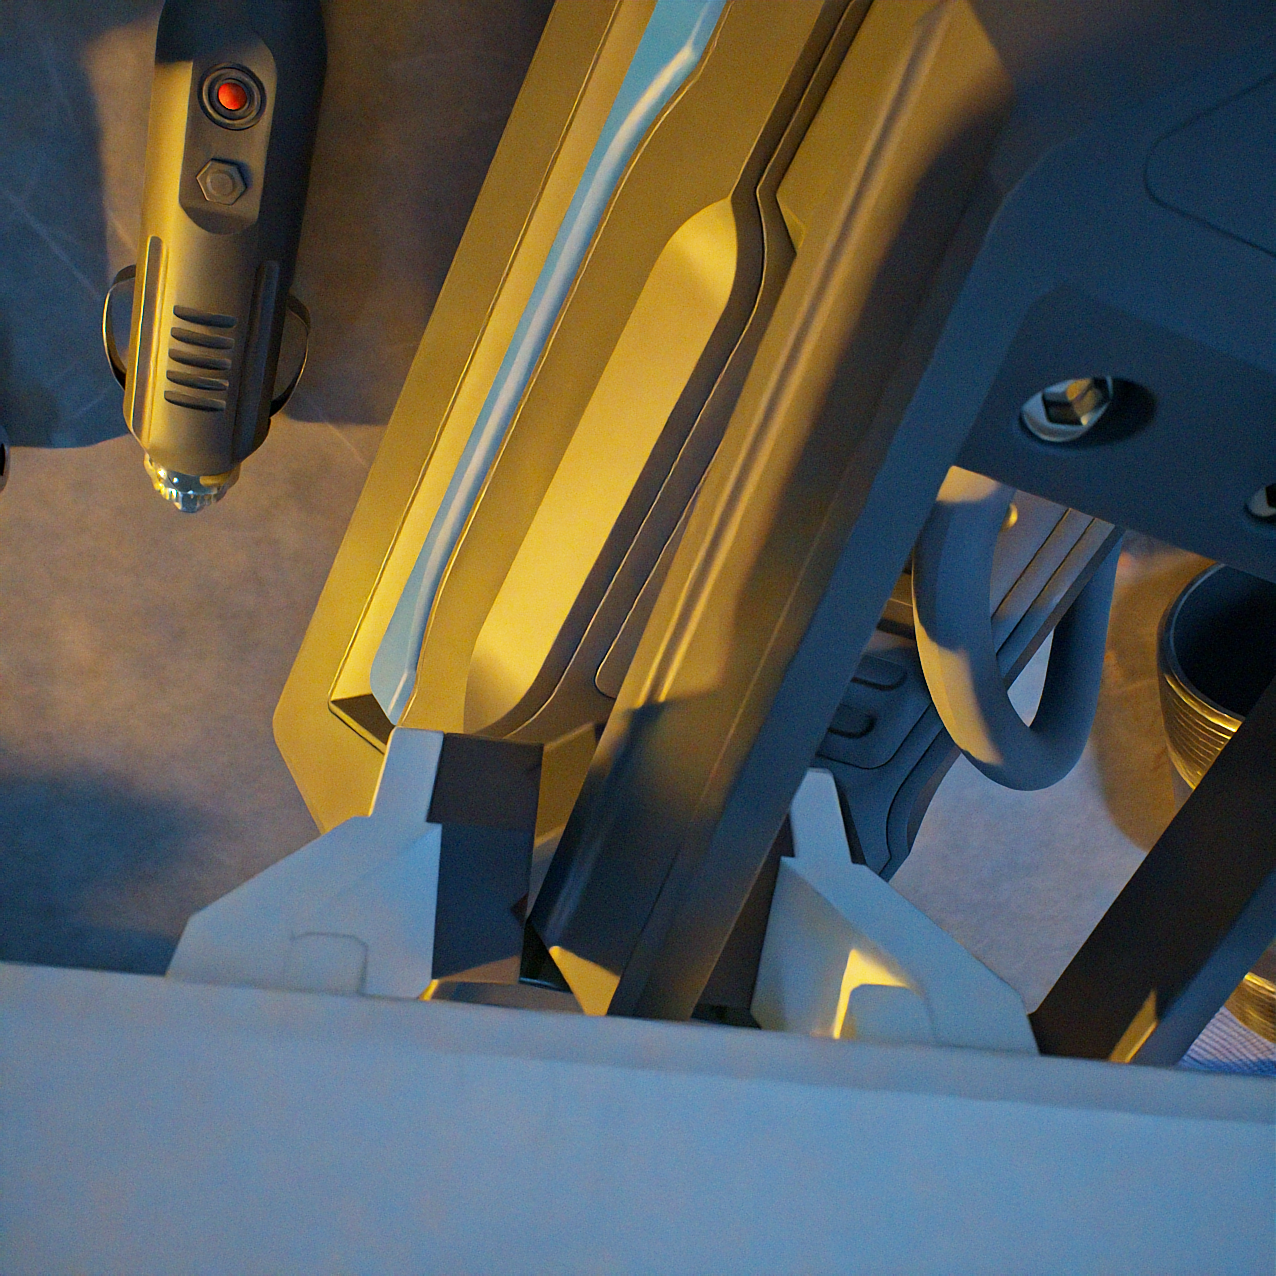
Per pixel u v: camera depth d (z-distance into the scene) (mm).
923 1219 87
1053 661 227
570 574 166
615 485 159
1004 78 98
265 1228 81
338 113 238
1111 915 149
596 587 166
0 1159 83
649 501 159
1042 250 97
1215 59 93
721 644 119
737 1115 92
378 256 253
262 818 328
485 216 186
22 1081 88
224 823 328
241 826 329
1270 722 137
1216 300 101
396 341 263
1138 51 95
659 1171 88
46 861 330
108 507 277
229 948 111
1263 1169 94
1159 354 104
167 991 97
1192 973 131
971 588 152
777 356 114
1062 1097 97
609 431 158
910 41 104
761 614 115
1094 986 146
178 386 237
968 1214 88
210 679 304
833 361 110
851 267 109
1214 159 96
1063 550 169
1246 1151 95
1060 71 96
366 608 207
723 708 118
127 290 252
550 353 168
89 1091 88
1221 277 100
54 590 287
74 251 247
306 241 250
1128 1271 86
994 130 98
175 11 209
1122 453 115
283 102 214
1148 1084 100
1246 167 97
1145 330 101
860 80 131
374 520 208
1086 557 170
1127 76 95
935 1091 96
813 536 110
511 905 135
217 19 206
